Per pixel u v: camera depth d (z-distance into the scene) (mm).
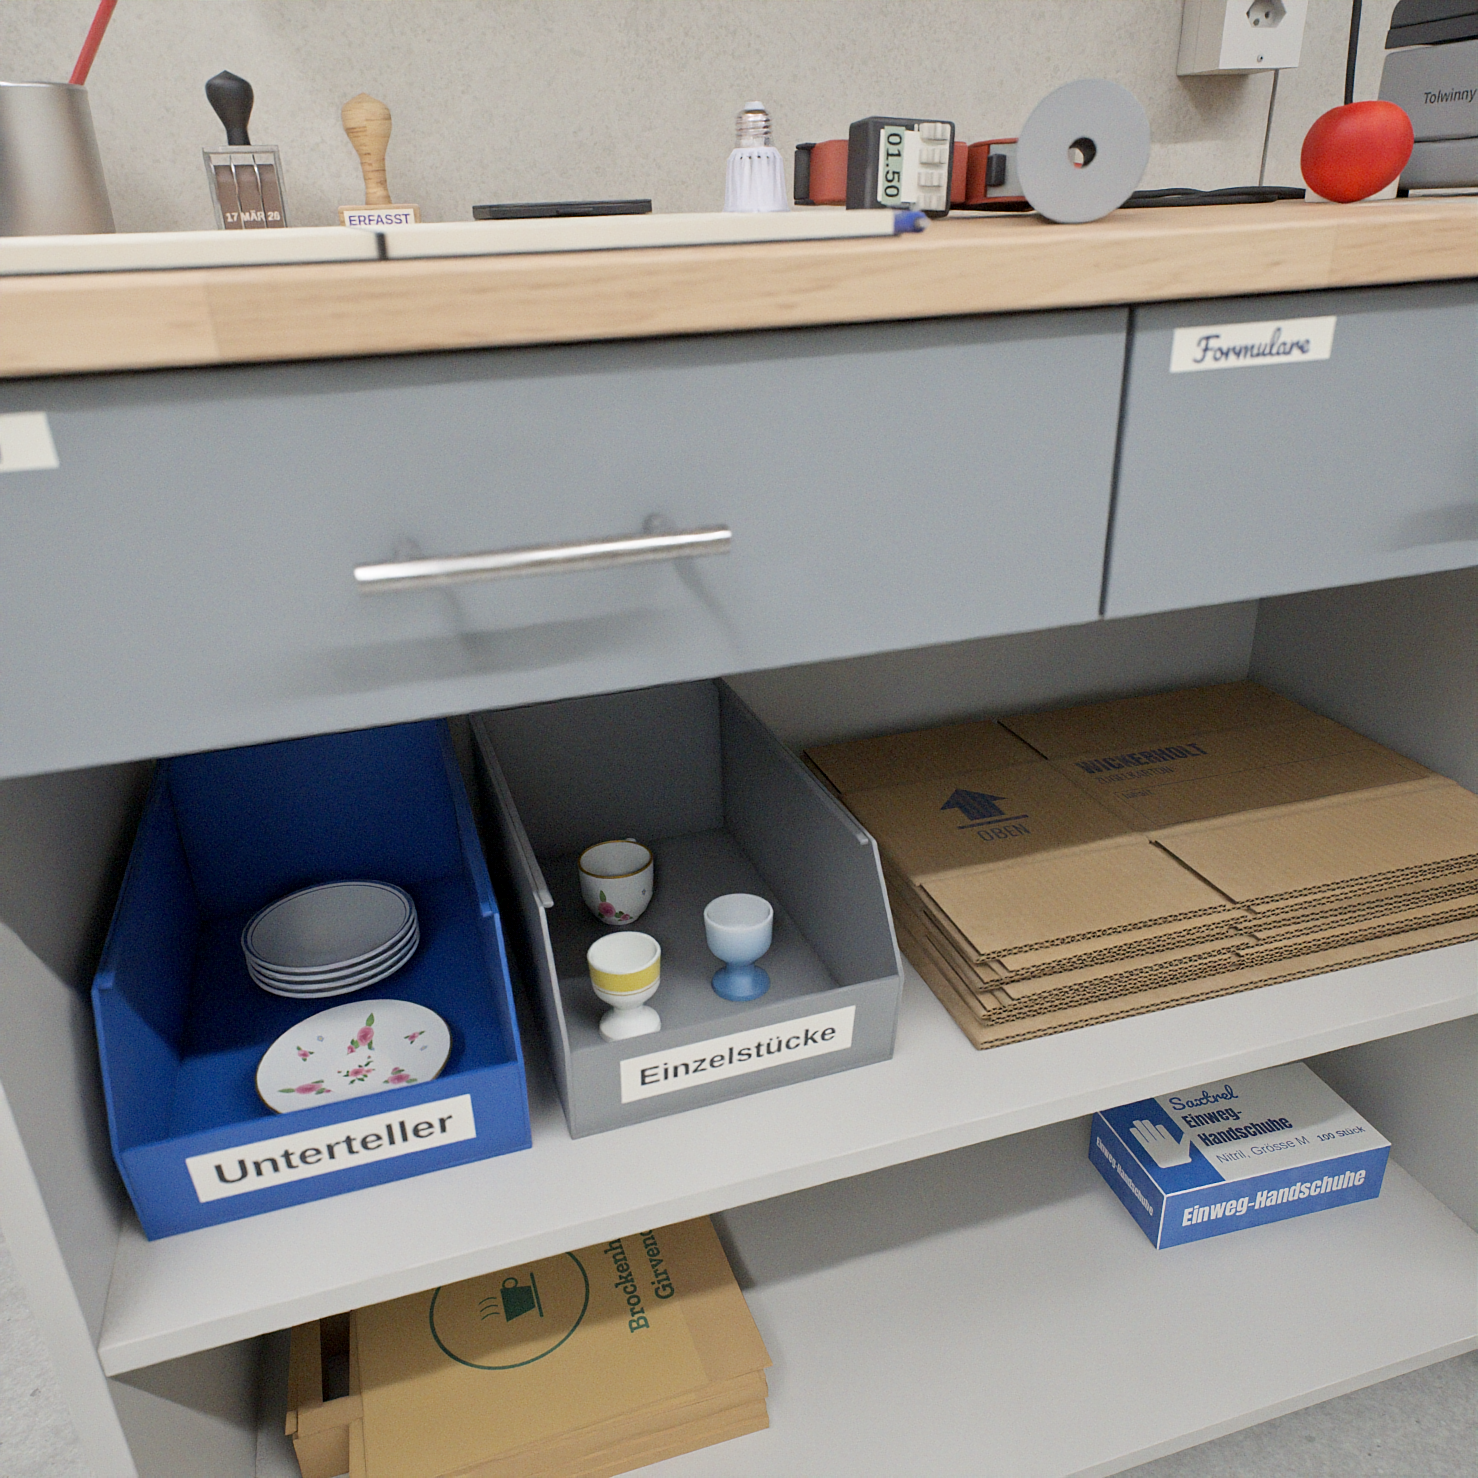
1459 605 1004
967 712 1173
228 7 795
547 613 499
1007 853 890
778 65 908
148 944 758
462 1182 692
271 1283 632
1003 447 533
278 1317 625
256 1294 626
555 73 865
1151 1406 946
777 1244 1102
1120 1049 778
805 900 883
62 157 714
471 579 443
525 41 852
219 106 748
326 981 829
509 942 916
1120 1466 916
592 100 879
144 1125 679
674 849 1030
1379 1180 1120
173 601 454
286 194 778
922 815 949
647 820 1037
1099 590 578
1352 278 537
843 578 534
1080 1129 1223
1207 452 565
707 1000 834
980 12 936
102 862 756
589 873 899
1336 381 571
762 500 509
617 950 809
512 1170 699
